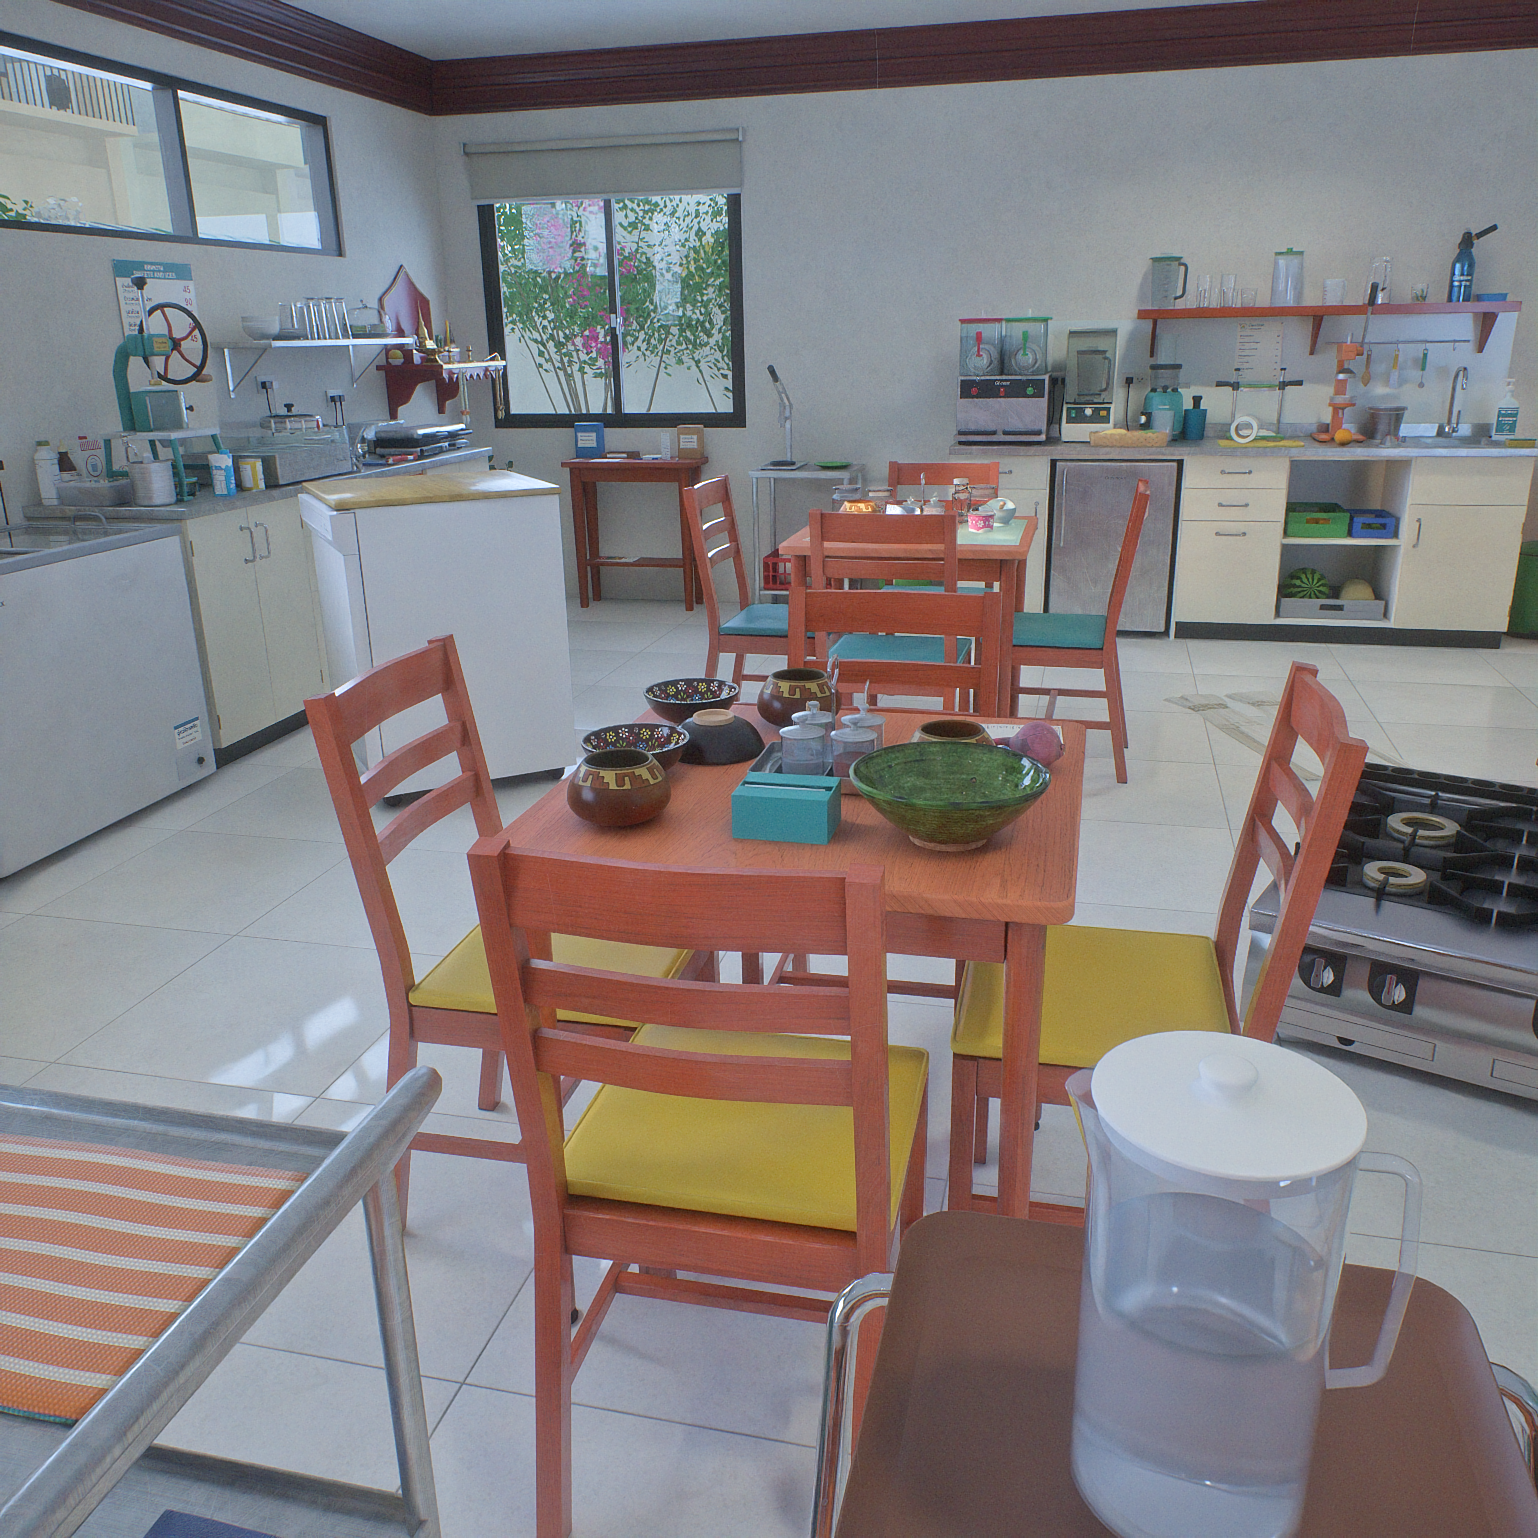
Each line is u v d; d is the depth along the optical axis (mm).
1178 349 6106
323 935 3190
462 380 6307
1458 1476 708
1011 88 5937
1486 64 5488
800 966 2768
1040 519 5939
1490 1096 2439
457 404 7035
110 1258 834
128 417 4371
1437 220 5703
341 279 5913
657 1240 1482
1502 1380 781
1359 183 5729
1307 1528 679
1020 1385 774
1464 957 2354
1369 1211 2132
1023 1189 1663
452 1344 1888
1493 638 5702
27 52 4178
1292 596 5918
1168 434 5968
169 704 4045
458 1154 2033
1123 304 6104
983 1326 820
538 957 1727
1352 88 5627
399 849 2004
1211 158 5834
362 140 6012
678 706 2123
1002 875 1574
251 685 4486
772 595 6876
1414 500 5547
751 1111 1637
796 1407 1766
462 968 2008
